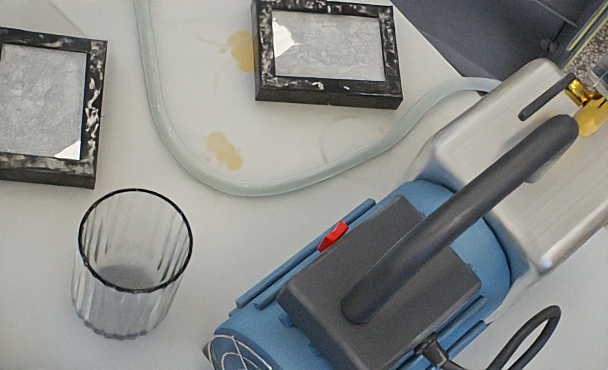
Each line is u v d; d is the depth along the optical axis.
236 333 0.616
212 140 0.793
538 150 0.583
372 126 0.831
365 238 0.601
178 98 0.801
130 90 0.794
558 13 1.332
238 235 0.766
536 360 0.781
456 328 0.647
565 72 2.014
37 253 0.725
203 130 0.794
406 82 0.856
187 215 0.763
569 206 0.674
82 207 0.746
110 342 0.711
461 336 0.668
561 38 1.463
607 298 0.817
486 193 0.563
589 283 0.819
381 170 0.817
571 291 0.812
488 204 0.564
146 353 0.714
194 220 0.762
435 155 0.673
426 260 0.547
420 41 0.877
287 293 0.585
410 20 1.483
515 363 0.697
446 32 1.529
